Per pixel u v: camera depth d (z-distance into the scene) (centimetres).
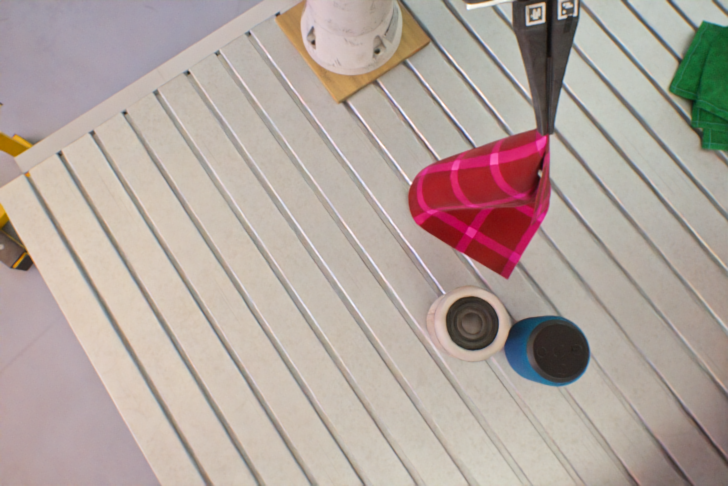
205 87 75.3
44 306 144.7
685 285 68.5
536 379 57.8
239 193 71.8
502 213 70.0
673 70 74.0
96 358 67.6
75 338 142.6
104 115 75.1
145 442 65.2
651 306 68.3
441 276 68.7
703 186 70.4
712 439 63.7
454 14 78.1
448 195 63.3
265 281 69.1
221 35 77.3
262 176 73.5
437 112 73.5
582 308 67.3
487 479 63.3
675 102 73.1
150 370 67.1
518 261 69.2
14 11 164.7
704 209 69.6
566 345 56.8
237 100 74.7
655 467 63.1
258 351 67.2
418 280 68.6
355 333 67.4
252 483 63.9
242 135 73.6
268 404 65.9
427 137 72.8
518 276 68.4
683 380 65.1
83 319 68.7
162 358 67.3
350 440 64.7
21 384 140.4
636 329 66.6
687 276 67.8
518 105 73.4
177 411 65.9
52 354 141.9
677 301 67.2
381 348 68.1
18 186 72.8
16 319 144.2
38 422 138.2
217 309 68.5
